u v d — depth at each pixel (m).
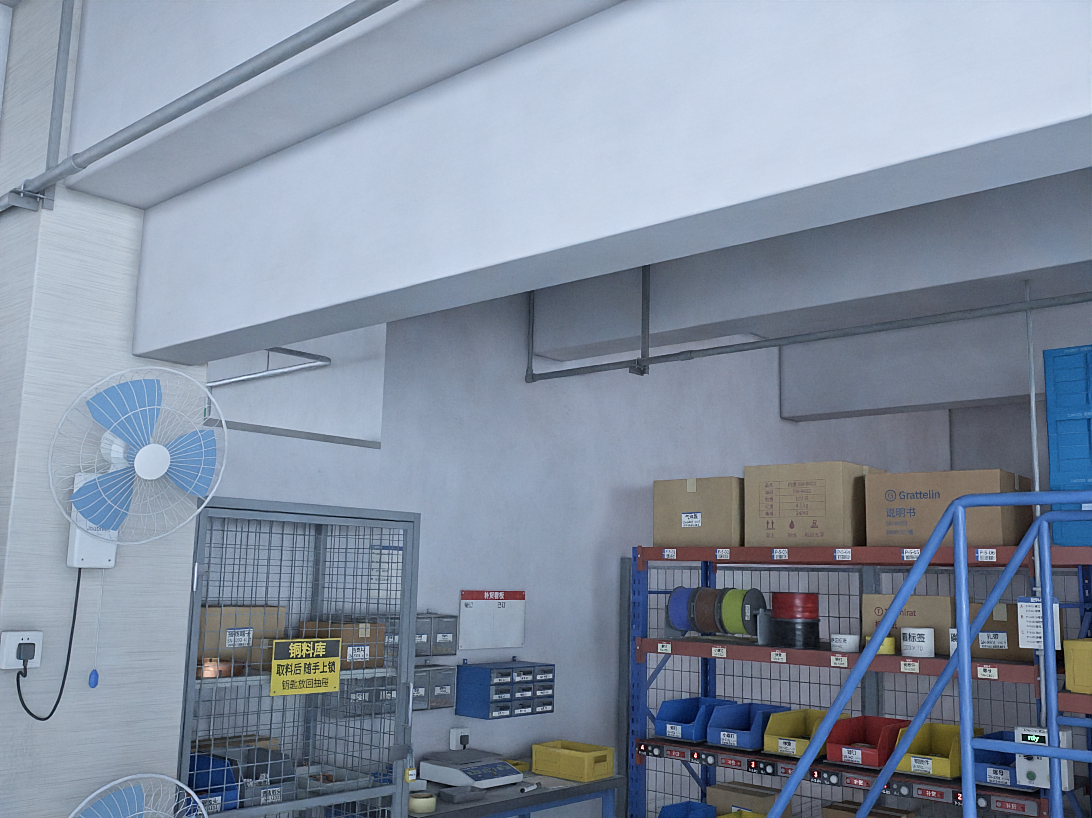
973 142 1.356
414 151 2.129
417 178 2.111
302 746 4.013
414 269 2.080
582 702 5.243
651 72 1.734
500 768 4.265
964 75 1.374
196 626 3.082
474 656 4.721
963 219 3.793
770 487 4.343
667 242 1.781
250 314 2.464
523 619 4.966
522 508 5.037
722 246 1.795
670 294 4.633
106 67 2.661
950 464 9.115
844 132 1.480
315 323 2.423
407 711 3.643
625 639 5.476
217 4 2.309
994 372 6.068
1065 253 3.542
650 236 1.752
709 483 4.545
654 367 5.946
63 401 2.693
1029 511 4.028
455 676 4.449
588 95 1.824
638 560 4.680
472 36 1.925
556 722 5.088
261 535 3.957
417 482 4.556
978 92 1.358
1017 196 3.675
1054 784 2.302
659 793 5.648
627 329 4.771
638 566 4.675
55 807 2.594
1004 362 6.037
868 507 4.047
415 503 4.538
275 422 4.967
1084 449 3.564
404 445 4.519
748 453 6.627
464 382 4.819
